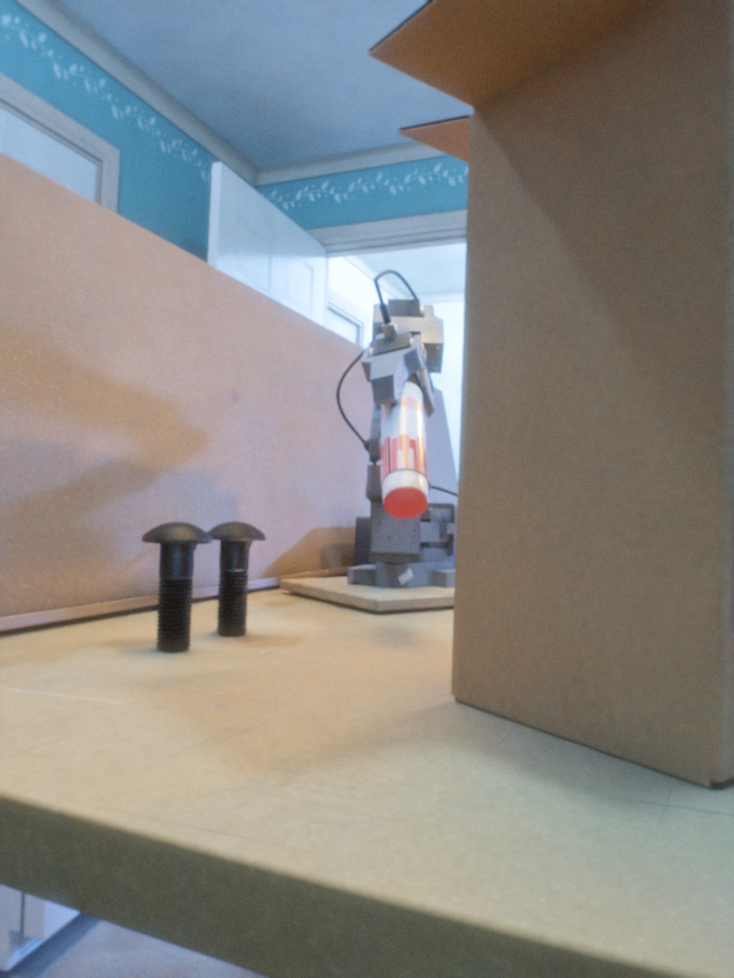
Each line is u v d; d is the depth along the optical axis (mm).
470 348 329
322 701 319
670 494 245
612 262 268
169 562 408
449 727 288
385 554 643
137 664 376
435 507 726
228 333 757
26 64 2151
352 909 164
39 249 531
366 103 2694
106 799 206
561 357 286
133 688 329
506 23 274
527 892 164
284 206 3258
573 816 206
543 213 296
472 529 322
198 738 263
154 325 642
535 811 209
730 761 231
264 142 3016
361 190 3110
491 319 318
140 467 590
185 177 2867
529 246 302
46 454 501
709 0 241
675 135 249
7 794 208
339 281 4194
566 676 277
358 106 2716
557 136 292
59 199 560
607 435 267
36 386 504
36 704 297
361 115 2779
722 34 237
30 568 471
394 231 3030
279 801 210
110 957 1370
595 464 271
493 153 322
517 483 302
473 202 331
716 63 238
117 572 544
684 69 247
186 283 701
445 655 430
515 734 282
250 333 800
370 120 2813
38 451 495
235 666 381
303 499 842
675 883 170
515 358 306
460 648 325
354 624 531
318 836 188
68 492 514
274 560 757
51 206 550
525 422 300
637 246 260
